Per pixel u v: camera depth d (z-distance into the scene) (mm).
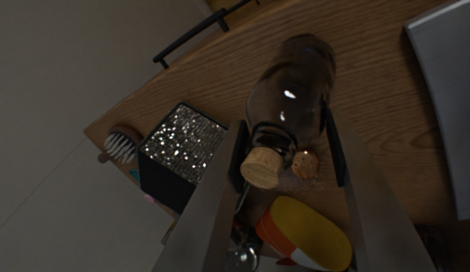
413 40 98
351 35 120
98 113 526
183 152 187
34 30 413
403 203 194
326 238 245
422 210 189
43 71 429
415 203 187
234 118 213
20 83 388
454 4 77
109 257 485
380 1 100
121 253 510
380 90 135
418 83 119
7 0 360
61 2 464
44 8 431
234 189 82
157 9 711
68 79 474
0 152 345
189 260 54
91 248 457
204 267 53
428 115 129
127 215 544
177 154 184
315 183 230
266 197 291
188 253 56
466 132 112
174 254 56
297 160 205
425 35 93
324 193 235
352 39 122
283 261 270
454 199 151
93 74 526
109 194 518
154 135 186
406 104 132
